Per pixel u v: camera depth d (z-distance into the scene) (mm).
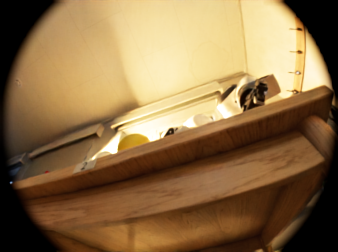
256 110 194
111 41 1794
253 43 1698
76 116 2417
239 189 164
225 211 354
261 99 294
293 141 181
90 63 1932
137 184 219
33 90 2061
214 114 1951
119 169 219
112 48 1847
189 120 767
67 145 2331
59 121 2447
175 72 2105
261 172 168
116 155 224
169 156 210
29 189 247
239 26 1777
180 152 206
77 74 2002
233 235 531
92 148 2058
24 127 2455
